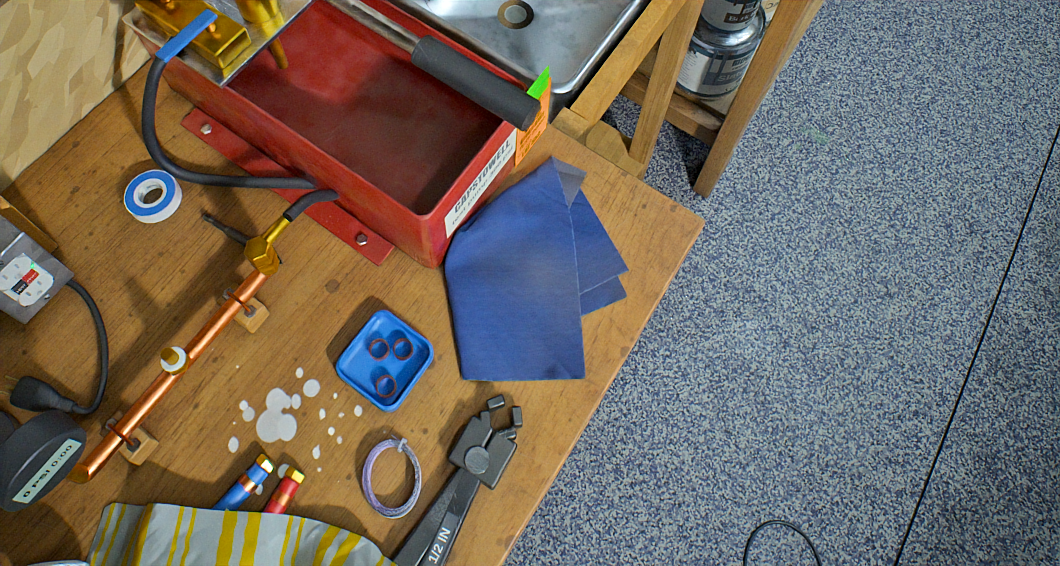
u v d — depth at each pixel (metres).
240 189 0.885
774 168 1.908
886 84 2.041
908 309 1.737
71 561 0.663
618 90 1.101
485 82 0.657
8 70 0.813
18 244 0.726
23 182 0.884
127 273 0.833
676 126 1.822
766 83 1.464
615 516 1.515
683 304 1.731
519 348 0.798
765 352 1.682
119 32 0.914
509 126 0.805
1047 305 1.746
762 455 1.577
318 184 0.857
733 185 1.882
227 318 0.772
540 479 0.740
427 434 0.758
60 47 0.855
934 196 1.879
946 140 1.959
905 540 1.504
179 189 0.877
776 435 1.597
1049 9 2.181
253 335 0.803
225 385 0.777
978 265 1.792
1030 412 1.627
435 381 0.783
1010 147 1.953
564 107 1.018
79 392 0.770
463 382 0.783
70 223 0.860
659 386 1.641
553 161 0.896
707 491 1.541
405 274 0.838
